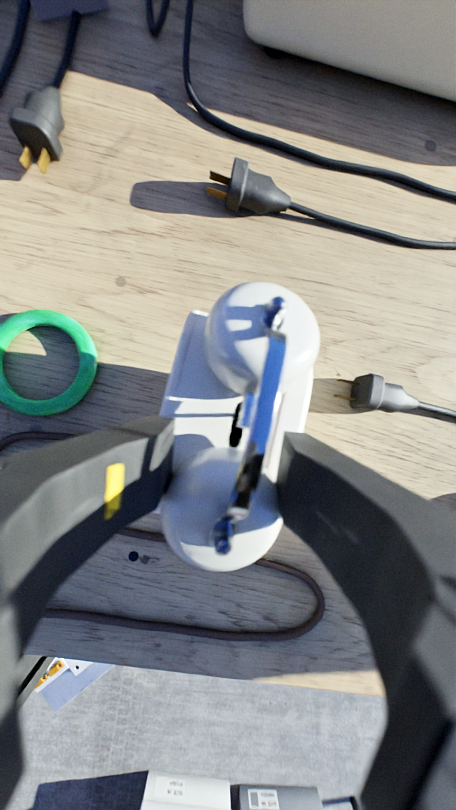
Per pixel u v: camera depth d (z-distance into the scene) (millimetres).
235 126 213
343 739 1041
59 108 199
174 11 219
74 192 205
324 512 69
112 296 203
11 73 206
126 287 205
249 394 94
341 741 1040
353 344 217
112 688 983
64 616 184
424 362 222
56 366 198
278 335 73
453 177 232
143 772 977
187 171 213
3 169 202
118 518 71
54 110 191
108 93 211
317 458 73
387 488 60
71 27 206
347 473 66
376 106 230
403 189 228
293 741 1025
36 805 943
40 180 203
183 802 914
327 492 68
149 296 206
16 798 940
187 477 86
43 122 183
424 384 221
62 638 189
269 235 216
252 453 67
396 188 227
